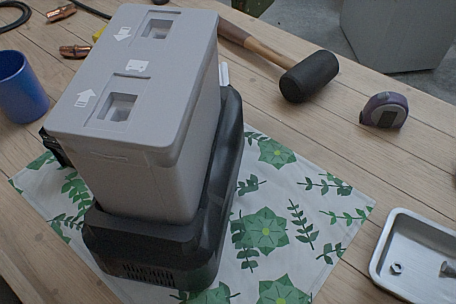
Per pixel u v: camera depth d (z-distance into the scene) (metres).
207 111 0.372
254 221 0.478
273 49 0.641
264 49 0.643
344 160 0.531
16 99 0.557
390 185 0.503
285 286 0.426
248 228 0.472
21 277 0.377
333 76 0.599
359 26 1.931
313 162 0.531
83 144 0.275
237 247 0.457
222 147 0.426
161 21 0.354
